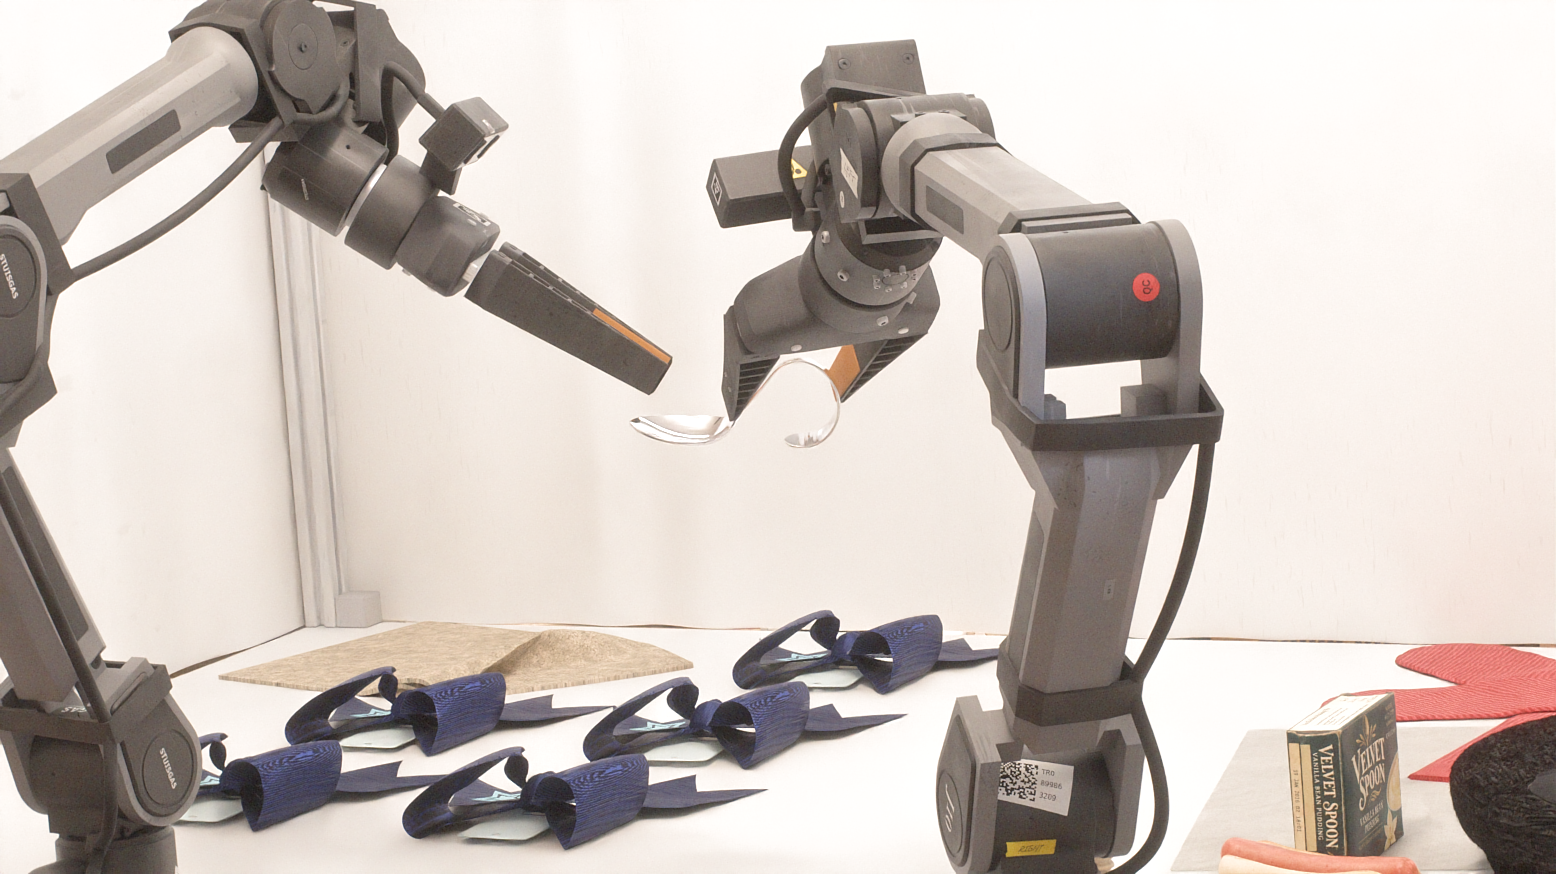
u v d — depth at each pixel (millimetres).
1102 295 1637
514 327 3134
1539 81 2753
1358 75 2803
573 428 3125
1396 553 2847
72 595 1991
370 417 3207
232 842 2487
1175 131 2872
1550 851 2094
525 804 2473
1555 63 2746
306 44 2124
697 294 3055
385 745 2719
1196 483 1672
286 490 3208
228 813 2544
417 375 3177
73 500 2940
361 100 2178
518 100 3100
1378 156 2805
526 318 2154
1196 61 2858
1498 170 2775
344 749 2741
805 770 2580
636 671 2928
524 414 3144
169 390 3061
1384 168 2804
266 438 3175
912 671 2826
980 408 2972
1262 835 2324
